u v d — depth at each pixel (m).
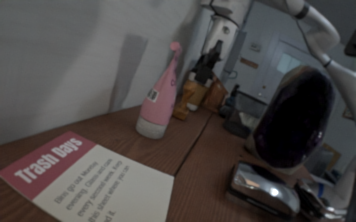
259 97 2.917
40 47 0.112
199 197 0.150
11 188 0.078
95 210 0.096
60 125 0.170
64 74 0.149
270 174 0.169
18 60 0.098
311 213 0.143
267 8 2.573
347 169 0.430
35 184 0.090
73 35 0.138
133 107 0.314
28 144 0.121
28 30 0.095
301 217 0.156
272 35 2.640
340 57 2.273
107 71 0.211
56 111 0.158
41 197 0.084
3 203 0.067
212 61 0.374
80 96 0.184
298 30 2.469
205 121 0.406
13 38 0.087
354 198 0.052
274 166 0.271
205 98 0.552
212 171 0.203
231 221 0.130
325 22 0.354
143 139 0.217
